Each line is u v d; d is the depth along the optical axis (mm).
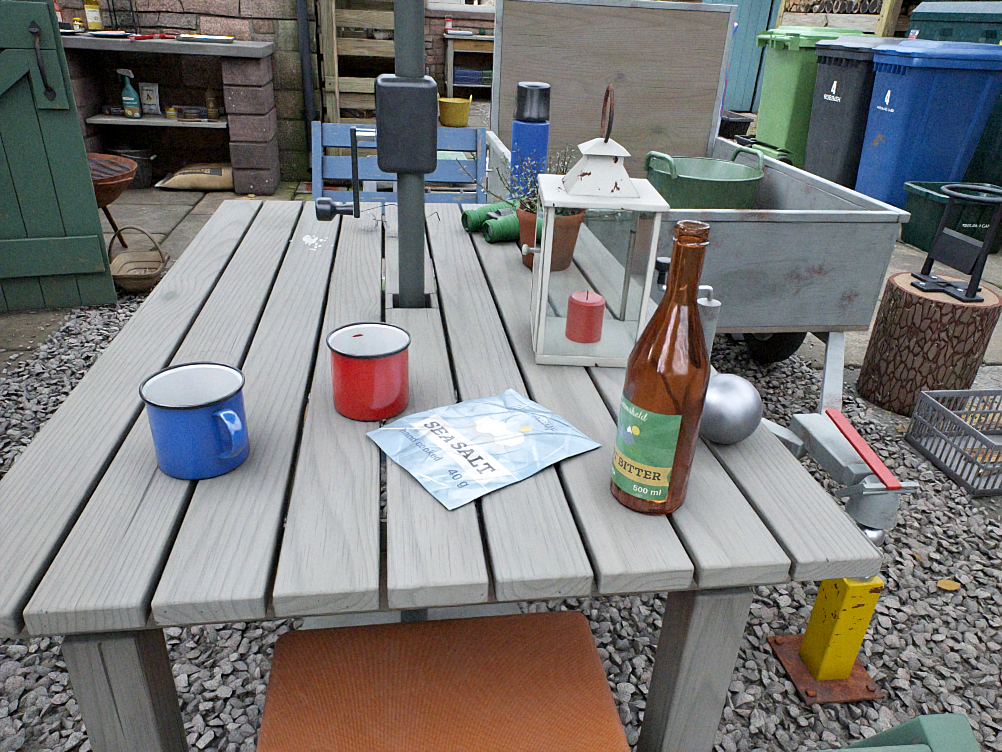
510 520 628
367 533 603
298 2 4450
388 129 937
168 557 588
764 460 734
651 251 839
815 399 2481
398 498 648
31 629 518
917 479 2082
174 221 3982
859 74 4729
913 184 4224
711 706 766
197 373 692
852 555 610
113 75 4563
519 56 2606
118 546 575
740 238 1787
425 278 1170
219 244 1273
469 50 9354
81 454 685
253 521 610
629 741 1274
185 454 641
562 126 2735
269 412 770
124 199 4328
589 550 610
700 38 2669
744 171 2468
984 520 1916
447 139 1784
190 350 893
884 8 6378
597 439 754
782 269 1844
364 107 4945
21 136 2522
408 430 737
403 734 699
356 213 1001
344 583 550
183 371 686
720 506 661
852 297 1912
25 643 1415
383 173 1767
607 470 704
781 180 2360
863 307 1931
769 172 2433
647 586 588
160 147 4799
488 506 644
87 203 2683
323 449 712
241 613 540
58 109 2526
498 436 739
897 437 2273
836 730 1323
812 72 5450
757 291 1862
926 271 2399
